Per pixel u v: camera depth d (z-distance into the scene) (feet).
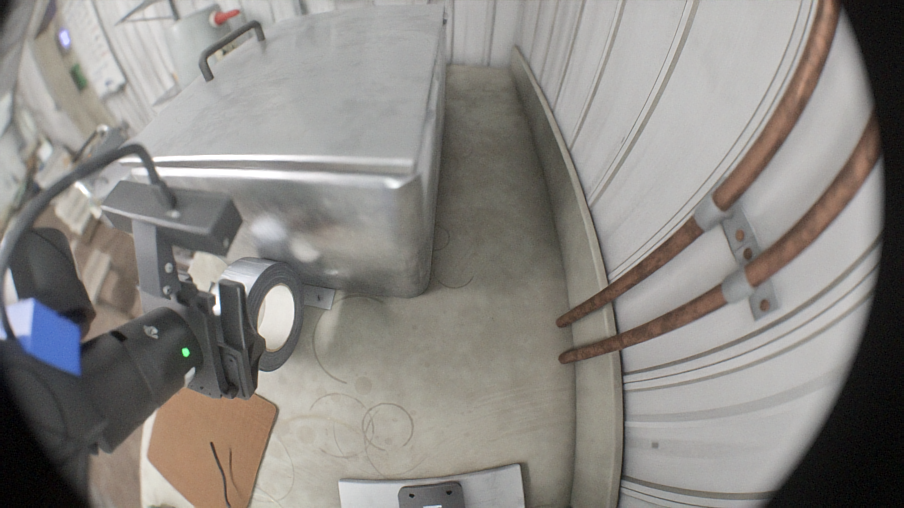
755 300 0.224
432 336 1.008
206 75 0.835
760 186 0.262
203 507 0.339
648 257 0.518
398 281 0.934
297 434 0.719
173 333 0.351
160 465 0.401
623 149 0.819
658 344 0.521
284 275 0.908
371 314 1.069
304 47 0.953
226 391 0.419
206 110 0.681
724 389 0.233
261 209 0.647
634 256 0.719
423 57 0.792
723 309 0.325
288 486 0.556
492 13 2.127
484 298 1.105
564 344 0.944
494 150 1.710
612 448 0.461
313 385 0.862
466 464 0.665
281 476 0.581
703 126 0.437
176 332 0.360
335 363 0.929
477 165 1.623
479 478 0.599
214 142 0.557
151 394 0.220
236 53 1.068
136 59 2.334
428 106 0.622
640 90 0.704
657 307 0.571
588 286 0.913
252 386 0.493
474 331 1.015
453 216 1.387
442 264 1.217
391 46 0.873
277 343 0.851
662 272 0.581
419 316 1.064
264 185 0.558
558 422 0.735
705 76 0.399
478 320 1.044
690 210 0.484
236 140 0.552
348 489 0.564
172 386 0.283
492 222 1.357
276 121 0.589
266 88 0.722
